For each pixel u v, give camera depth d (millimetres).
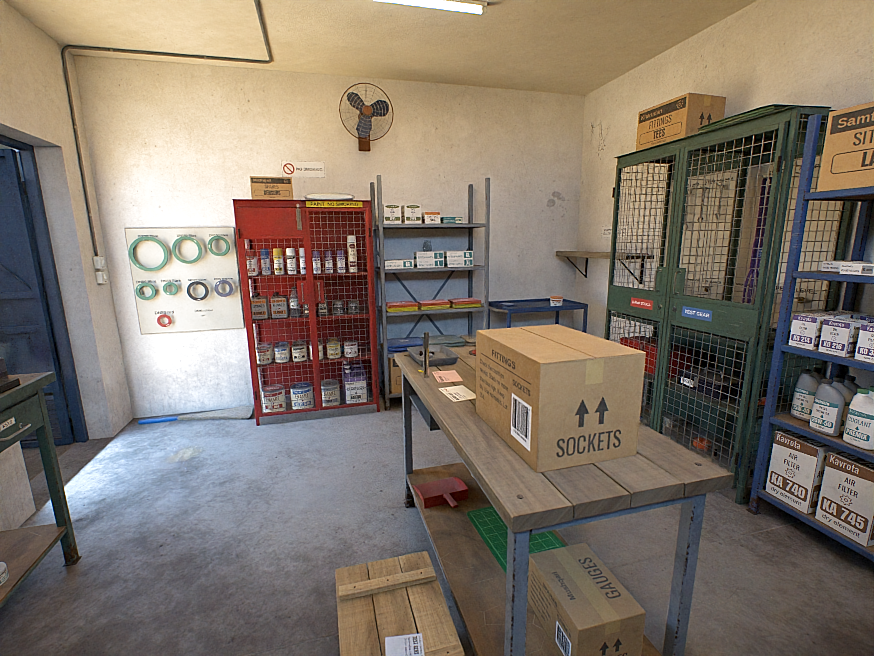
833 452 1872
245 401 3780
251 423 3428
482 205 3994
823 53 2154
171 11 2476
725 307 2250
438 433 3198
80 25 2606
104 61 3055
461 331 4186
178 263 3417
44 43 2671
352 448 2984
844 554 1902
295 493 2452
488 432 1270
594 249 4066
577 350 1094
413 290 3981
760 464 2145
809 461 1947
